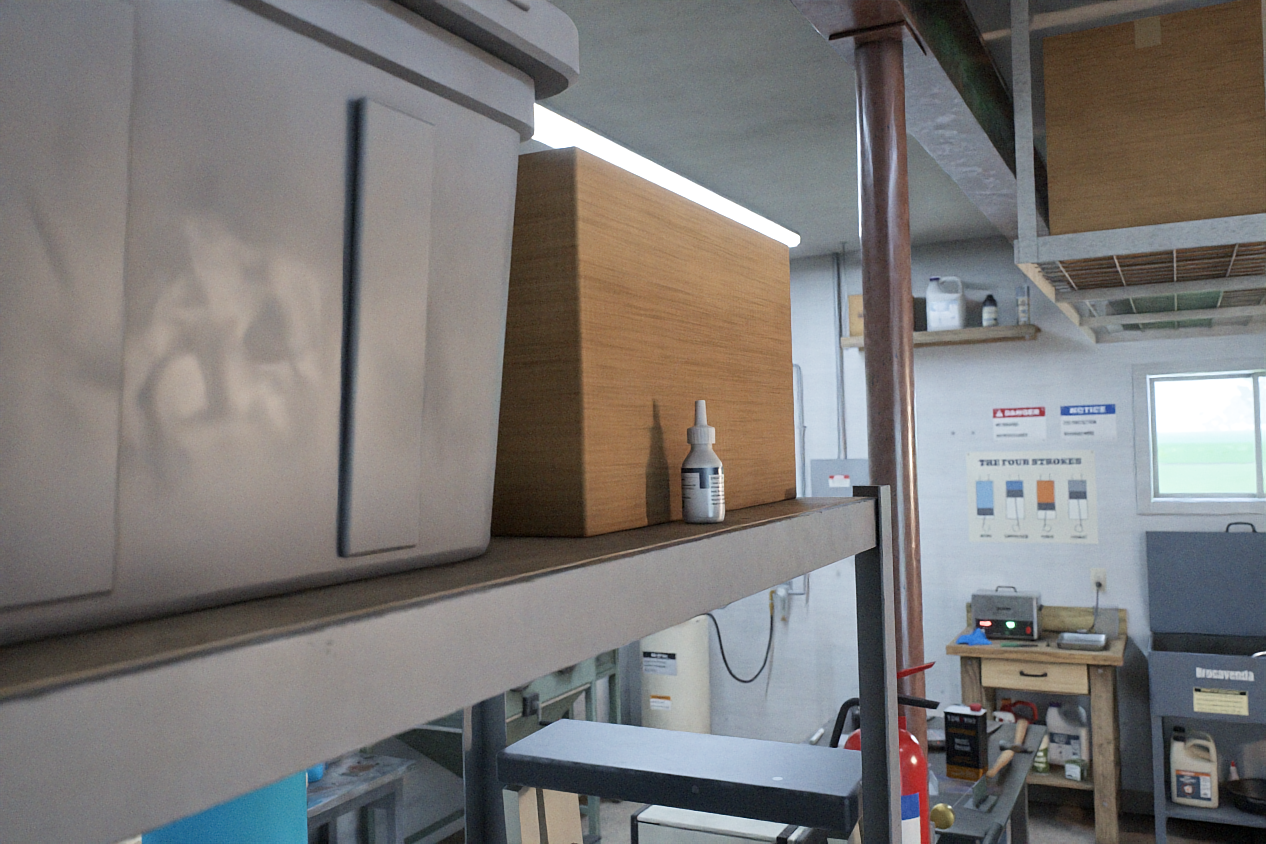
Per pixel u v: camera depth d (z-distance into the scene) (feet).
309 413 1.399
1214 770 15.123
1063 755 16.630
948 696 18.077
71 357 1.078
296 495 1.383
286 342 1.358
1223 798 15.517
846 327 17.946
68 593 1.088
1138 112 7.092
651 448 2.378
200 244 1.234
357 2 1.430
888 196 6.369
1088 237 7.135
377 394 1.491
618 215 2.276
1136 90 7.099
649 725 18.875
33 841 0.848
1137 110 7.095
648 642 18.882
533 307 2.165
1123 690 16.842
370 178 1.457
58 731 0.870
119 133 1.114
